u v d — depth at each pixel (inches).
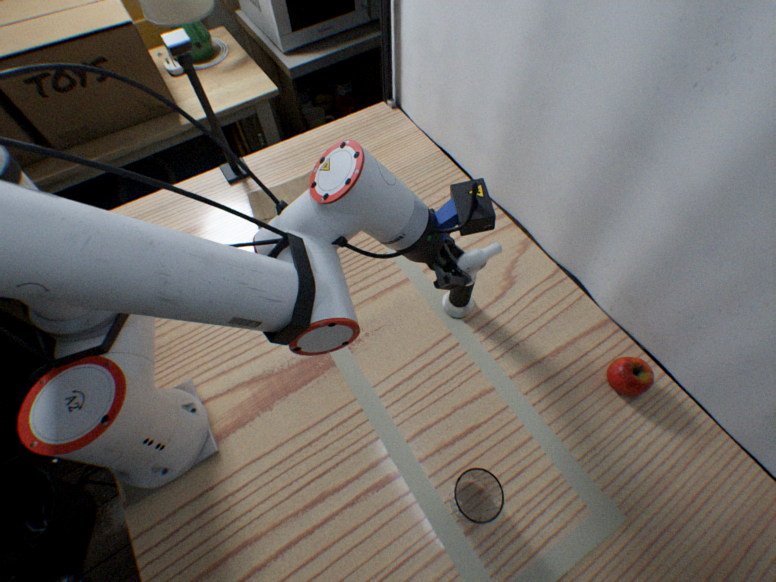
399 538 23.76
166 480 24.44
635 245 26.18
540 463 25.83
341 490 25.07
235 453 26.18
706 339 25.04
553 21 23.82
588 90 24.04
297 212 18.88
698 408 27.58
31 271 10.37
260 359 29.47
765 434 24.47
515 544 23.59
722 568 22.97
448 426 27.01
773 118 17.04
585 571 22.92
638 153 23.23
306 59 51.65
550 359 29.41
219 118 45.62
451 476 25.45
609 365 28.04
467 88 33.33
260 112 49.26
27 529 47.53
